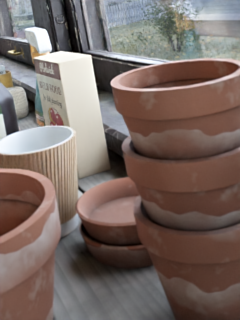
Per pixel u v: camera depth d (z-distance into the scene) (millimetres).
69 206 578
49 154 556
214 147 355
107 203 574
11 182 431
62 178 567
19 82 1360
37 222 330
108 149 850
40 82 832
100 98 977
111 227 484
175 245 358
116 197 582
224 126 354
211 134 352
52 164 558
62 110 752
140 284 462
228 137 357
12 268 311
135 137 382
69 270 505
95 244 499
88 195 567
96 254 506
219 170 346
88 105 745
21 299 322
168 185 355
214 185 346
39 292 337
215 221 356
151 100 353
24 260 317
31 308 331
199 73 435
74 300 455
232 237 348
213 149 355
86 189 699
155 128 360
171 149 359
